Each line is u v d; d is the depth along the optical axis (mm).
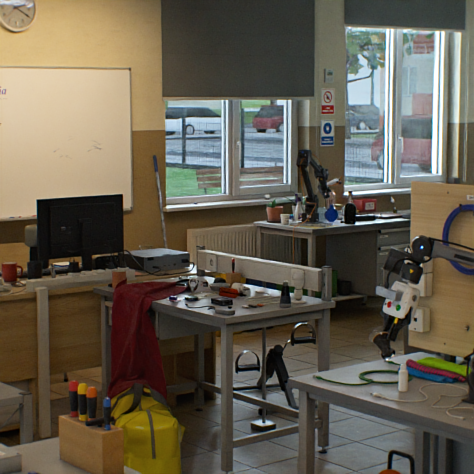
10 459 2998
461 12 10390
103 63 8155
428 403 3602
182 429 5439
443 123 10559
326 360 5641
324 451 5697
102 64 8151
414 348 6772
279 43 9113
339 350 7978
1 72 7661
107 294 5921
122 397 5521
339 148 9642
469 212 3974
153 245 8566
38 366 5916
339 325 8840
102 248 6379
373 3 9704
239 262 6058
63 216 6207
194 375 6450
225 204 8886
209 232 8749
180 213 8692
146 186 8479
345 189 9903
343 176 9700
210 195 9012
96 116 8144
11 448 3216
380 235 8936
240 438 5369
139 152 8413
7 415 5935
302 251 9493
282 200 9240
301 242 9476
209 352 6681
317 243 9588
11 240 7838
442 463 4390
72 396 3084
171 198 8783
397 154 10225
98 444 2960
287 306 5433
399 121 10202
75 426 3041
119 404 5450
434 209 4093
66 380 7121
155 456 5072
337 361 7650
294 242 9292
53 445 3243
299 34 9234
